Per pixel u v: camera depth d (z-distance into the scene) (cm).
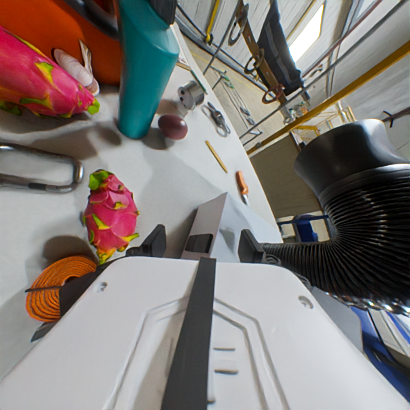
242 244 12.0
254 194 48.1
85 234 18.5
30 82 14.1
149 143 28.7
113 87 26.3
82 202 19.2
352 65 599.2
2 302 12.7
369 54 589.6
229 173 42.5
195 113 40.8
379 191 9.9
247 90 374.6
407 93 703.2
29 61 13.8
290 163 144.8
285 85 132.9
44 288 12.7
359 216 10.5
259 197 49.7
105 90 25.1
